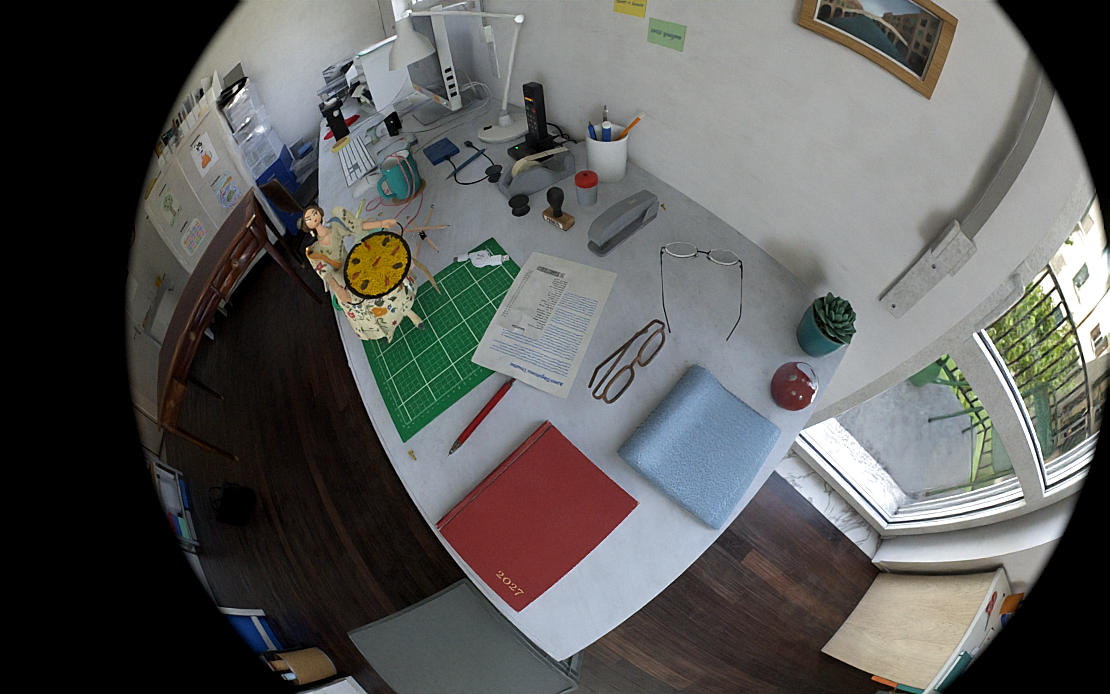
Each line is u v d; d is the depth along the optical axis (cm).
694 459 36.6
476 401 40.1
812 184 39.2
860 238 37.7
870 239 36.3
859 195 33.9
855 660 38.6
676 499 34.0
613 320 46.9
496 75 77.6
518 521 31.2
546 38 54.5
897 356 41.6
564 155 59.8
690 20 33.0
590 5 40.8
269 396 101.3
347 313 32.7
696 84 41.8
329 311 130.8
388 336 42.4
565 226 53.9
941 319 31.0
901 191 28.0
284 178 126.6
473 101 88.1
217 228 83.3
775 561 85.9
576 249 53.2
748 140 42.7
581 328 46.0
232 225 67.1
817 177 37.8
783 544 89.1
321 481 87.5
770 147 40.7
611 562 30.8
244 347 112.7
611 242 53.1
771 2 22.9
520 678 37.1
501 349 43.5
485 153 68.8
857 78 23.1
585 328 46.0
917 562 53.5
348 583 65.5
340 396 109.1
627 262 52.1
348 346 42.6
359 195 62.8
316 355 117.5
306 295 135.5
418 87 82.9
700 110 45.1
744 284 50.9
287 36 58.2
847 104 26.8
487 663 38.4
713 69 37.6
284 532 66.5
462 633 42.5
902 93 19.5
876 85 21.7
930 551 51.2
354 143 79.5
